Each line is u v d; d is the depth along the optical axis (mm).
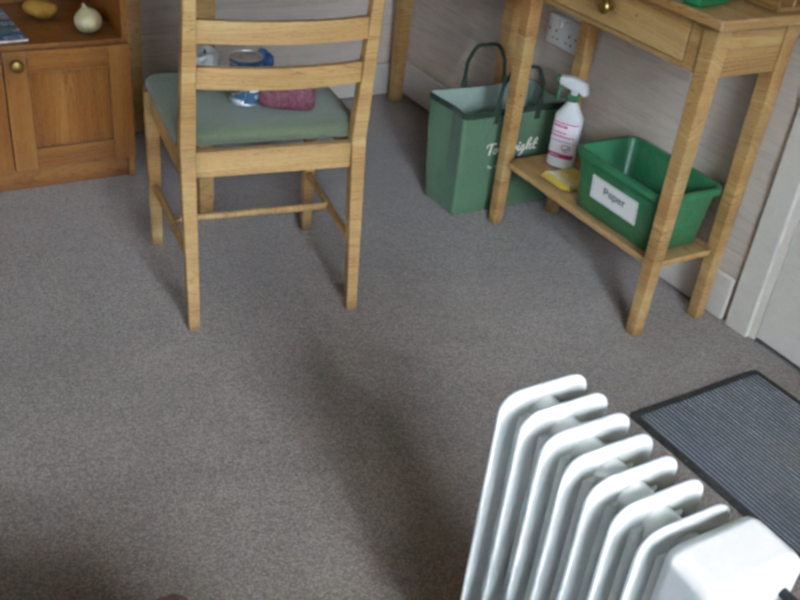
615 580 1090
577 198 2554
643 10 2129
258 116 2130
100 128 2703
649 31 2126
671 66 2479
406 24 3407
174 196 2760
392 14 3478
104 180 2800
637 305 2341
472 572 1332
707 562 949
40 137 2629
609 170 2350
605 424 1148
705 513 1026
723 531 989
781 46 2085
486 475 1231
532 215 2888
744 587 932
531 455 1179
